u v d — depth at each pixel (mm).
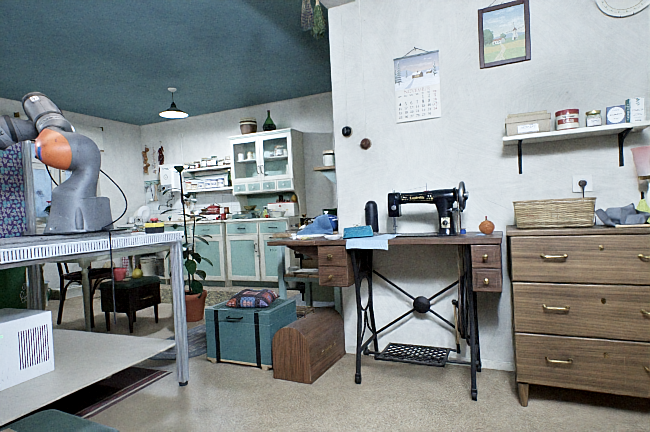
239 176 5423
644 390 1617
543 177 2117
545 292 1743
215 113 5730
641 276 1605
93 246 1716
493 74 2195
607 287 1652
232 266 5123
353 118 2532
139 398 2110
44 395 1663
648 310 1601
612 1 1963
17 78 4015
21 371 1811
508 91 2169
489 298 2248
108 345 2269
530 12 2113
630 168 1966
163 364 2573
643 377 1616
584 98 2031
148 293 3471
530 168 2140
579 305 1694
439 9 2297
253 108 5483
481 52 2200
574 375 1712
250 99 5139
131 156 6179
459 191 1988
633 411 1750
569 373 1719
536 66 2111
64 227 1706
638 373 1622
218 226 5109
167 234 2104
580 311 1694
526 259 1768
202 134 5859
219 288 5075
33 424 1047
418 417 1777
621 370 1645
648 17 1917
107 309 3374
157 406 2010
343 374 2270
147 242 1978
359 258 2233
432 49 2321
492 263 1805
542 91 2104
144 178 6362
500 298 2225
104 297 3381
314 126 5122
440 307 2359
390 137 2441
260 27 3152
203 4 2769
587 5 2012
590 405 1813
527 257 1766
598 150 2015
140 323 3600
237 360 2467
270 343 2364
